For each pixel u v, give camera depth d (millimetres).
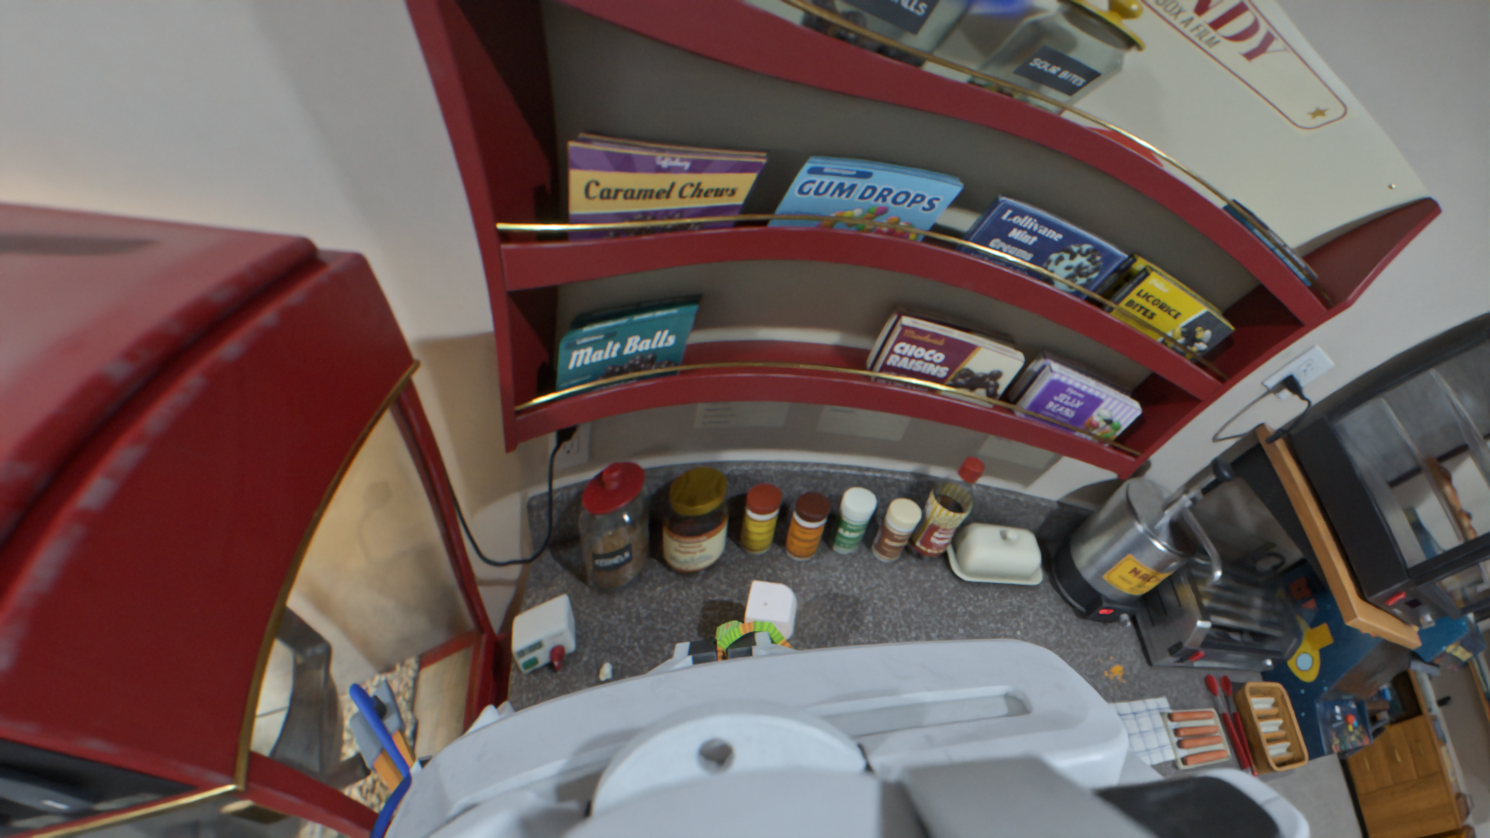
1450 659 1319
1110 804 64
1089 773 113
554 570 276
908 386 377
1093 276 305
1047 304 313
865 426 477
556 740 55
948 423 432
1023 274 269
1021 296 294
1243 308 430
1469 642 1237
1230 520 1051
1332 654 1360
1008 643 147
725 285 148
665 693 77
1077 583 857
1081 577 845
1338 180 204
